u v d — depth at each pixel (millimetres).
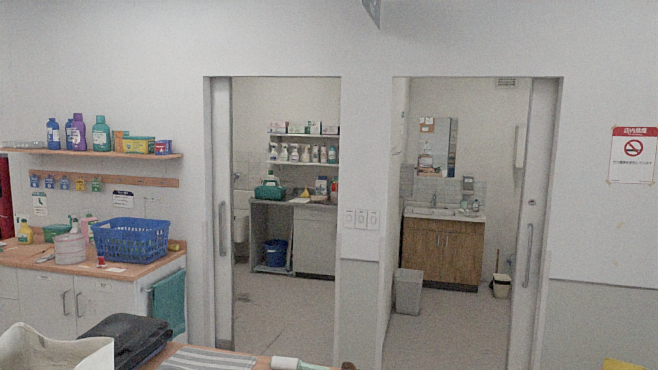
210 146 2953
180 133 2898
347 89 2598
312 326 3748
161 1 2794
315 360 3227
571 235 2426
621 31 2231
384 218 2659
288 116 5150
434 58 2460
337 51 2580
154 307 2601
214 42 2751
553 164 2426
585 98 2312
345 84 2597
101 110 3014
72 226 3056
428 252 4561
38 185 3161
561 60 2313
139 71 2903
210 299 3079
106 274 2515
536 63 2343
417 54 2478
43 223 3272
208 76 2839
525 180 2545
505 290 4401
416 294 3962
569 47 2296
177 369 1677
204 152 2881
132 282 2506
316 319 3880
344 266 2761
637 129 2276
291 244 4865
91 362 1317
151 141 2823
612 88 2277
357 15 2524
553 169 2420
